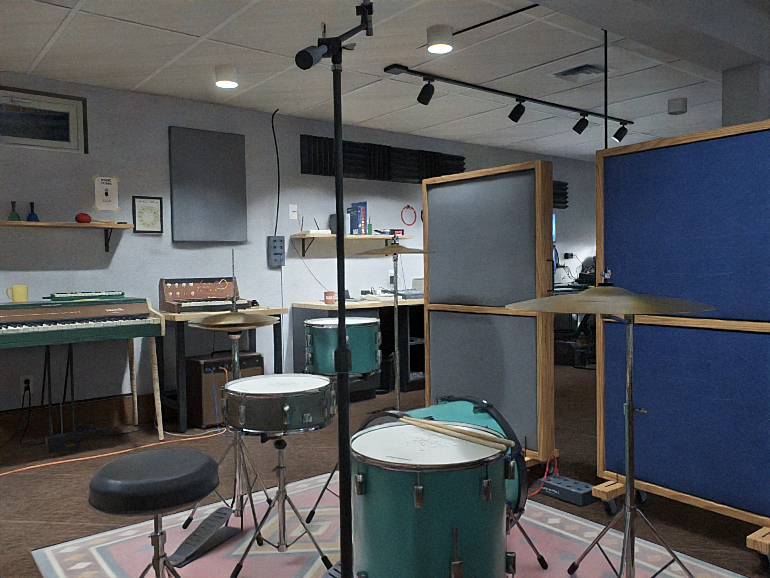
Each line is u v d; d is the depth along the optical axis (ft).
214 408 13.684
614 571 6.416
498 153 21.566
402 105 15.699
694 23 8.917
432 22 10.341
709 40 9.442
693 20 8.897
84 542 8.017
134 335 12.232
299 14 9.922
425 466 4.784
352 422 13.907
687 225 7.805
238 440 8.302
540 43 11.443
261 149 16.023
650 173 8.171
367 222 17.223
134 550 7.759
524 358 9.888
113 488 5.380
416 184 19.287
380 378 16.770
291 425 6.767
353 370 8.296
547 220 9.631
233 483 10.131
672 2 8.529
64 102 13.499
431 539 4.825
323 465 10.957
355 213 17.230
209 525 7.893
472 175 10.567
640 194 8.292
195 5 9.532
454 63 12.479
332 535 8.077
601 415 8.878
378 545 4.985
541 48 11.711
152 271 14.387
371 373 8.438
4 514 9.043
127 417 14.078
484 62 12.454
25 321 11.560
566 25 10.580
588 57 12.261
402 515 4.862
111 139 13.788
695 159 7.699
